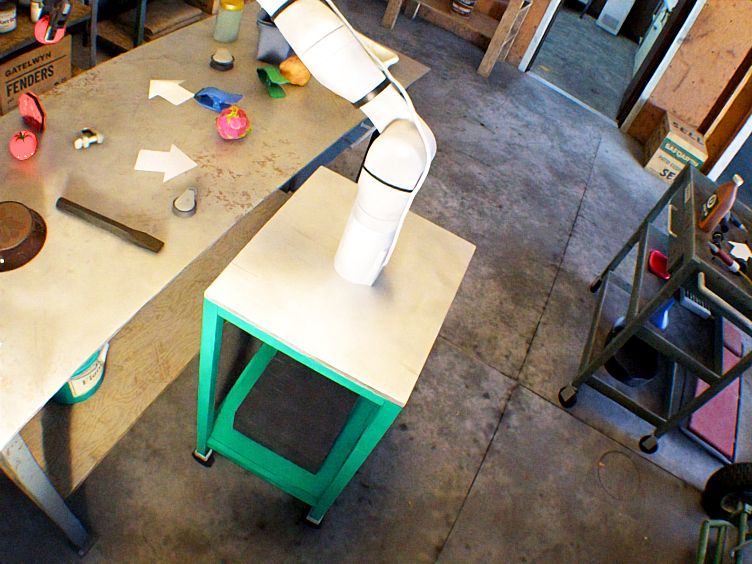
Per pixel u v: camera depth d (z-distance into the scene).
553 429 2.032
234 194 1.137
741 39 3.195
